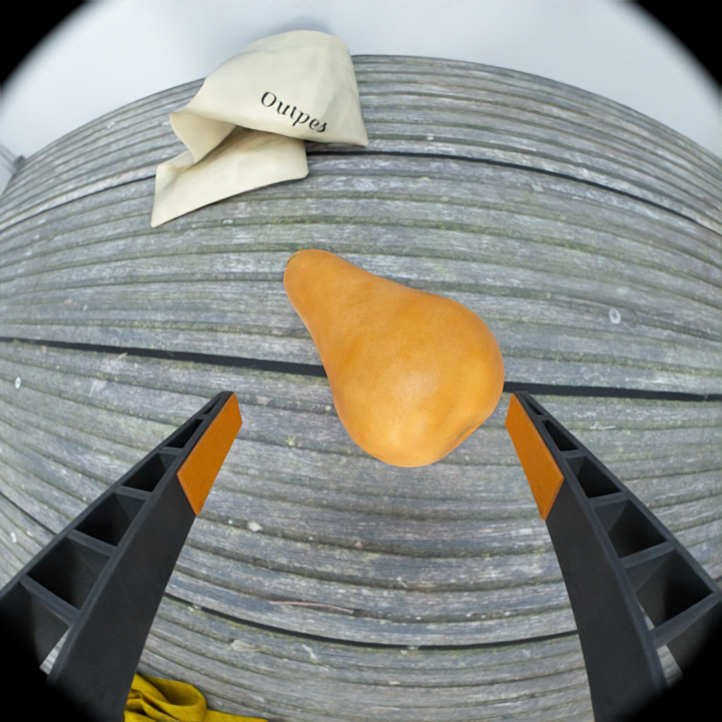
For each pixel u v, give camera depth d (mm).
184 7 159
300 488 166
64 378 193
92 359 193
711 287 166
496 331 175
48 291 214
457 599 146
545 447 72
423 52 229
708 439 145
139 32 172
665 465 147
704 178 188
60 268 217
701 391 153
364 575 154
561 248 182
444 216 191
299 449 170
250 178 198
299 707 134
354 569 155
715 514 131
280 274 192
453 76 224
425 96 218
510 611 141
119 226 217
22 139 252
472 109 212
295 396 176
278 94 155
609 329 169
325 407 174
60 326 204
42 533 169
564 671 124
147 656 145
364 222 194
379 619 147
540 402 165
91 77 207
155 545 54
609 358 165
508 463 160
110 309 200
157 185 211
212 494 168
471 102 214
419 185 198
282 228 198
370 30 209
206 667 143
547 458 69
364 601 150
